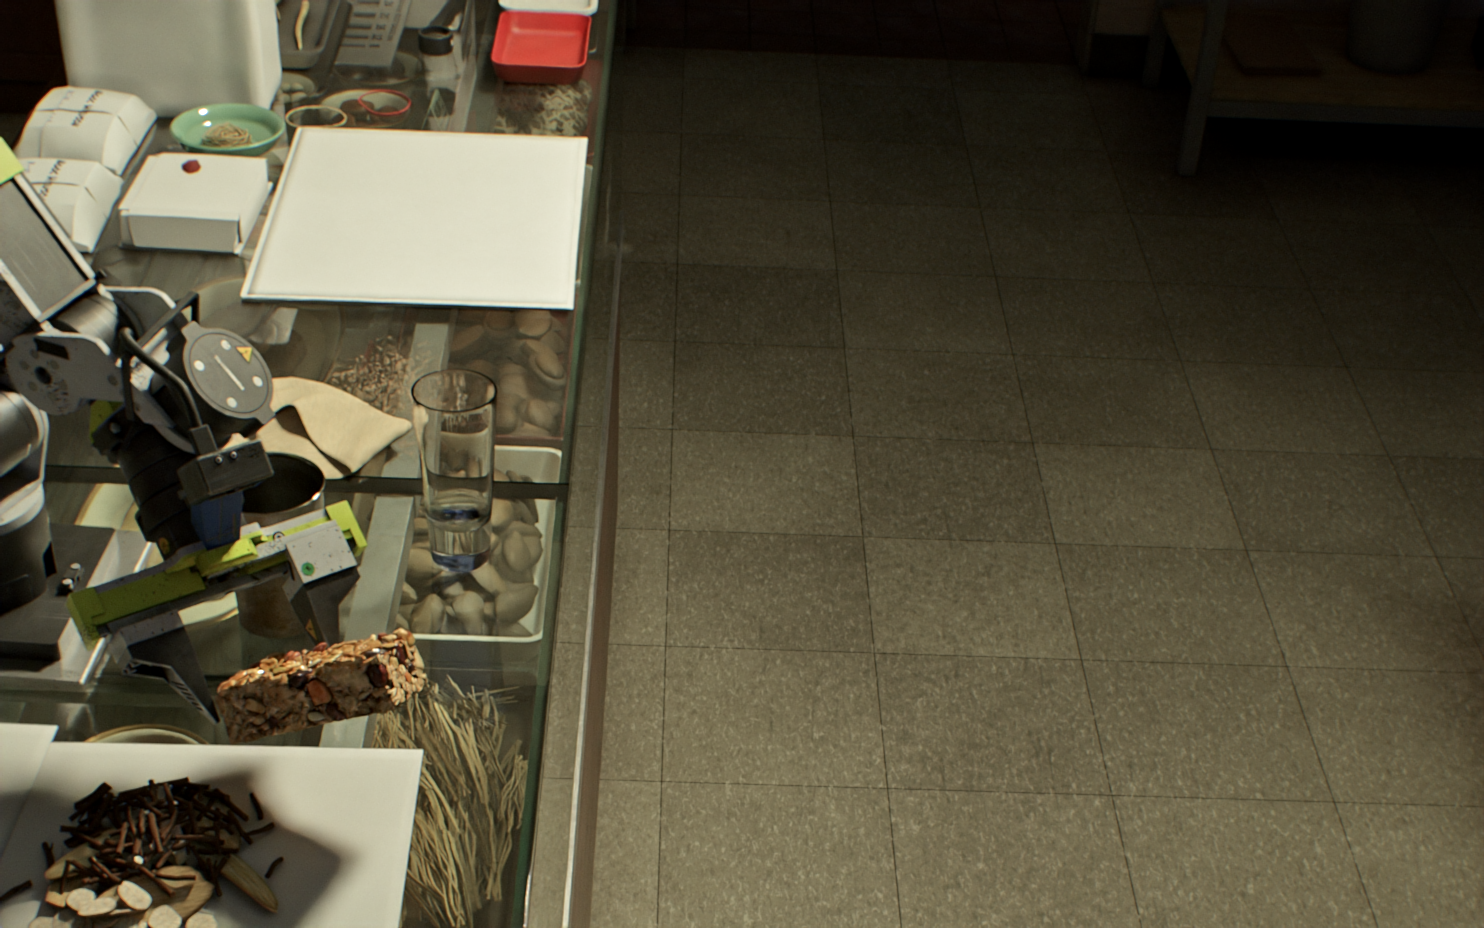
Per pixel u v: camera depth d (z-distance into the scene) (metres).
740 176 4.336
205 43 2.084
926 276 4.026
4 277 1.252
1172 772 2.900
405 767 1.365
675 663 3.038
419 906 1.495
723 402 3.621
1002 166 4.437
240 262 2.714
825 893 2.678
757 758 2.880
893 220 4.209
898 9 5.124
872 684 3.022
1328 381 3.781
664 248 4.065
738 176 4.335
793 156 4.425
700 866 2.706
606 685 2.990
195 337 1.259
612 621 3.110
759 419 3.582
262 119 2.097
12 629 1.419
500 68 2.227
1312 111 4.358
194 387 1.244
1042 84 4.797
